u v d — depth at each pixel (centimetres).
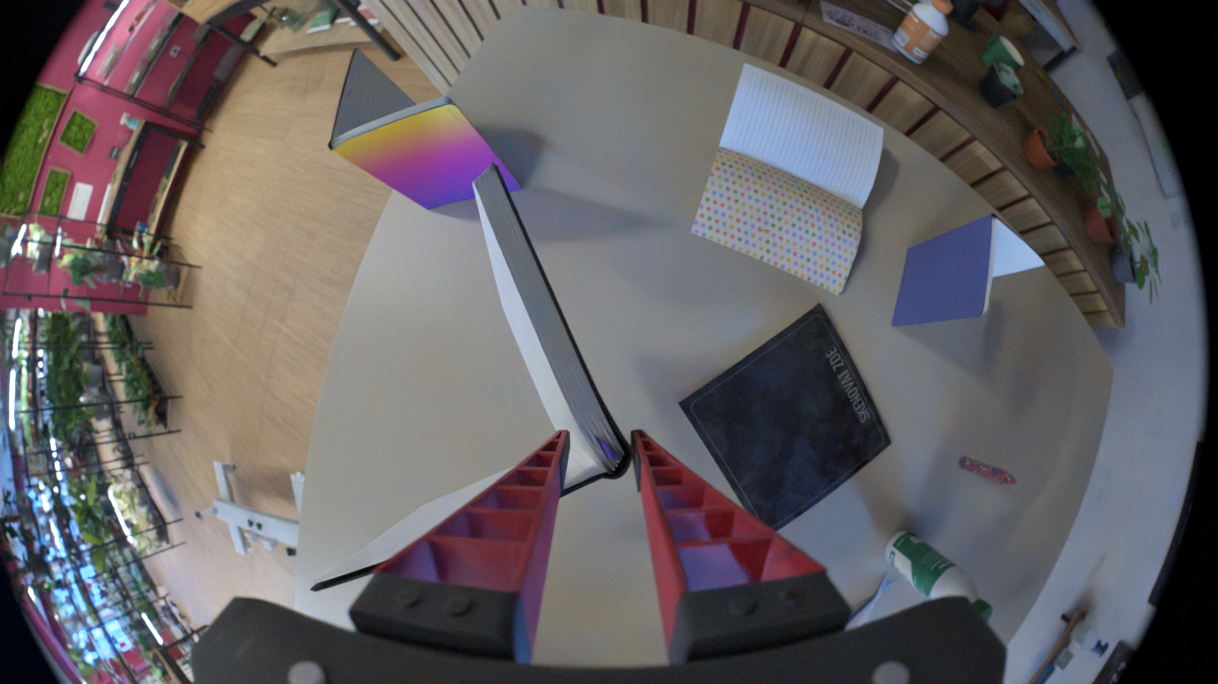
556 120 47.5
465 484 50.0
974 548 38.5
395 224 51.1
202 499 183.0
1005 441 37.8
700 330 45.5
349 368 52.6
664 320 46.1
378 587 5.8
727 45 58.8
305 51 164.8
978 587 37.7
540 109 47.8
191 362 180.0
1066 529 32.2
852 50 43.2
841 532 42.9
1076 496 31.9
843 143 37.8
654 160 45.8
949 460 40.0
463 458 50.0
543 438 48.4
